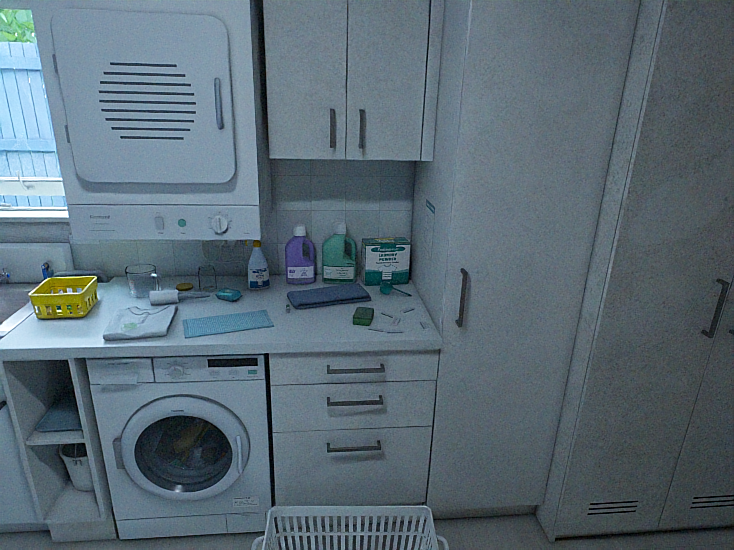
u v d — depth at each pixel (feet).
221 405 5.973
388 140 5.960
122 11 4.509
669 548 6.669
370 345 5.663
